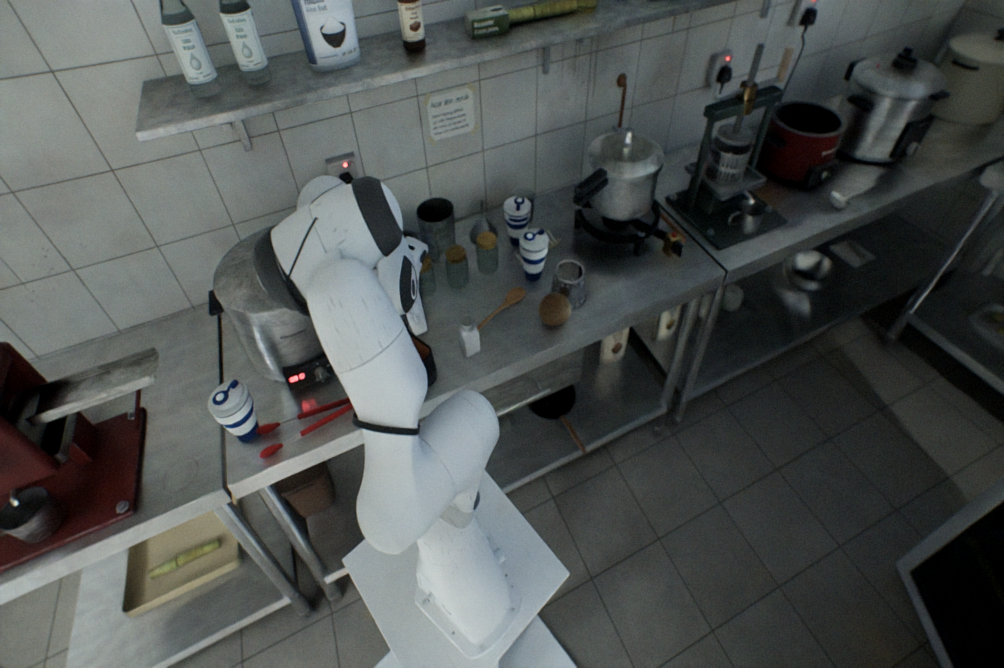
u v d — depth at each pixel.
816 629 1.652
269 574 1.449
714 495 1.945
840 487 1.954
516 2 1.394
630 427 1.932
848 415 2.156
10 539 1.058
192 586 1.573
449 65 1.173
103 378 1.077
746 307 2.286
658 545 1.832
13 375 1.036
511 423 1.922
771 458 2.038
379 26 1.279
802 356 2.363
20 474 1.009
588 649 1.629
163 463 1.172
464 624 0.873
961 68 1.974
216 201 1.353
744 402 2.210
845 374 2.292
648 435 2.119
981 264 2.446
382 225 0.674
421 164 1.555
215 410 1.109
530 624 1.668
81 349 1.405
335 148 1.410
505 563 0.995
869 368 2.310
